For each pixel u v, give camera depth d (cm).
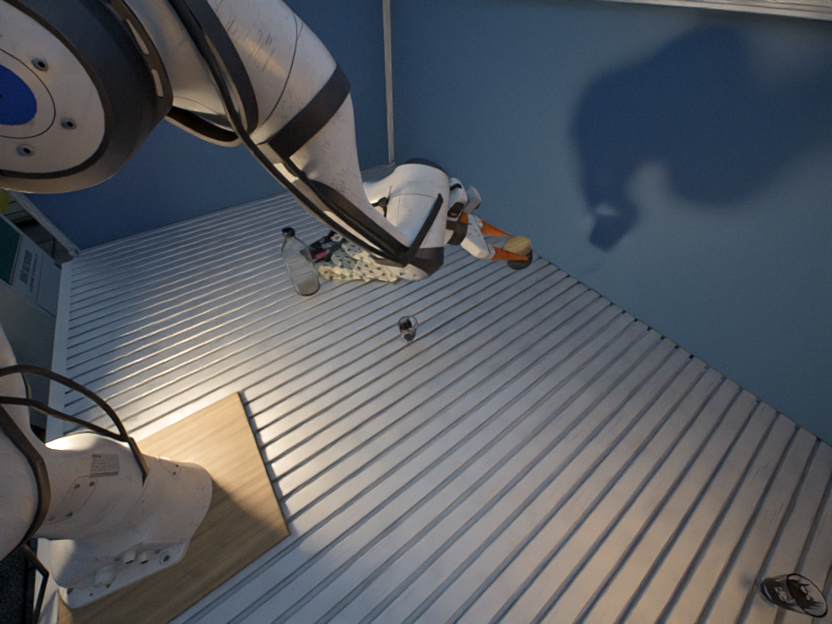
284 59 21.3
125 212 97.9
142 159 92.1
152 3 16.3
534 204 91.4
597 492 53.1
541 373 69.1
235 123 19.4
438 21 89.9
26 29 11.3
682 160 58.9
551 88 72.7
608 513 51.0
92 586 42.0
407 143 129.3
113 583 42.3
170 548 45.1
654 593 44.2
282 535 47.3
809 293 52.4
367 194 47.4
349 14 99.1
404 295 85.5
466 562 47.4
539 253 98.0
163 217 105.2
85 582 40.8
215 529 47.6
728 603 43.4
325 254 94.6
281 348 72.5
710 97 51.9
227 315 79.2
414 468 55.4
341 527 49.2
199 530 47.5
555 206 86.0
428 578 45.1
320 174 27.8
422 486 53.4
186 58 18.4
